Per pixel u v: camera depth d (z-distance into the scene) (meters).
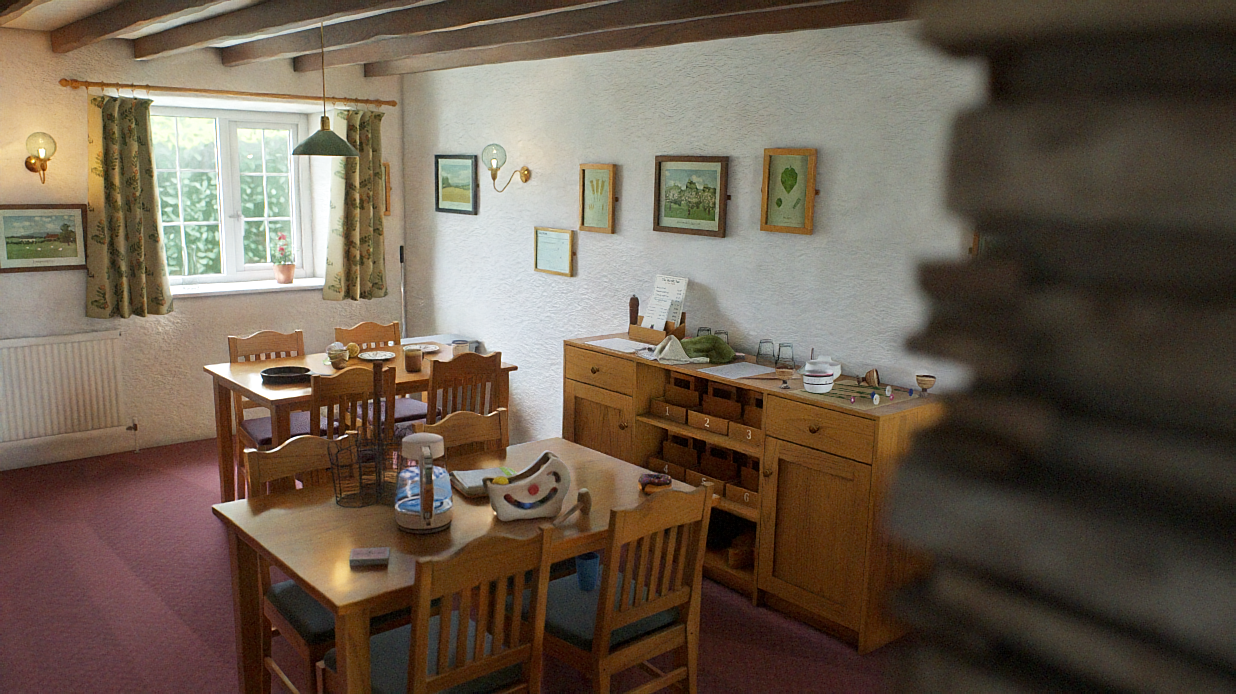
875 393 3.579
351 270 6.328
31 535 4.424
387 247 6.576
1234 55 0.392
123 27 4.134
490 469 3.000
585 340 4.627
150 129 5.375
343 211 6.184
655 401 4.300
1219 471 0.397
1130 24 0.393
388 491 2.853
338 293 6.307
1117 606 0.411
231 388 4.371
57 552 4.243
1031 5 0.415
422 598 2.154
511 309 5.765
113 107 5.225
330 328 6.402
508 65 5.521
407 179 6.526
